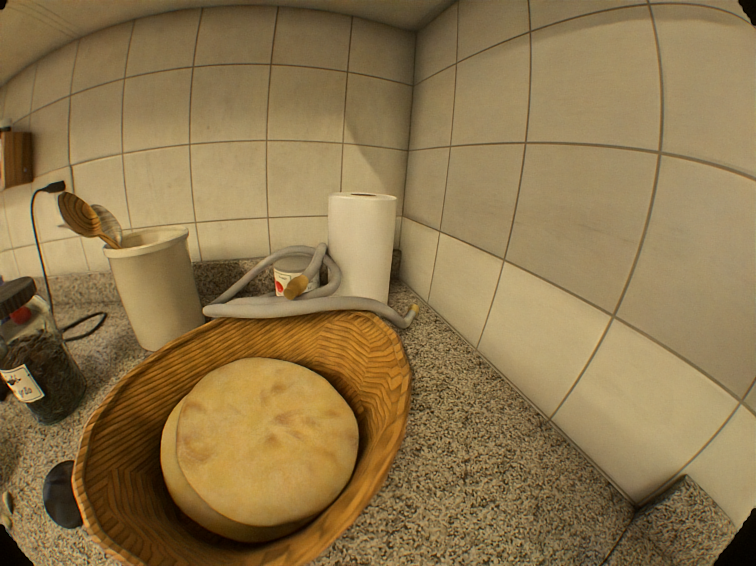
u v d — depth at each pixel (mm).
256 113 356
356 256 349
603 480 121
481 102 277
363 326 252
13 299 70
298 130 396
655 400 103
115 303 336
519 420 214
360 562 96
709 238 70
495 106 256
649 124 99
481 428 210
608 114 132
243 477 122
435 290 439
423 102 408
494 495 141
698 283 80
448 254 394
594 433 153
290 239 470
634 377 127
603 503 99
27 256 211
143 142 291
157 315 243
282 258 381
